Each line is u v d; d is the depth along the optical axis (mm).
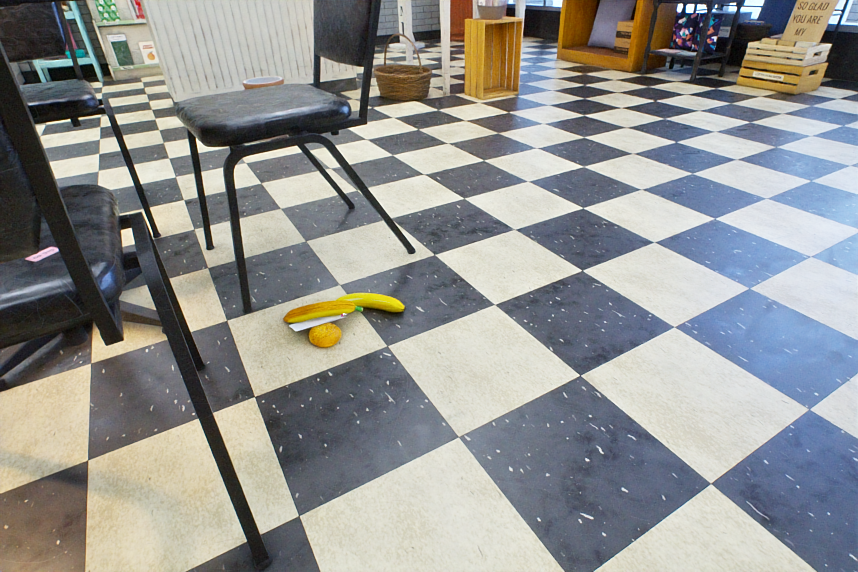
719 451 845
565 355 1070
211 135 1043
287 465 850
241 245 1152
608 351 1076
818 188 1793
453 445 877
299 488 811
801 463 818
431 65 4311
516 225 1609
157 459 867
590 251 1451
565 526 741
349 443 887
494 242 1515
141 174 2147
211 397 993
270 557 707
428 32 5827
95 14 4104
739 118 2614
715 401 942
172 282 1374
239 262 1168
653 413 923
